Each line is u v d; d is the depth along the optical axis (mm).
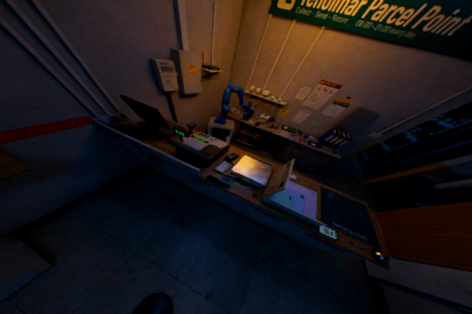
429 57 1135
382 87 1409
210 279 1082
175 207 1462
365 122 1684
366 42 1218
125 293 932
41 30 570
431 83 1243
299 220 811
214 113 2413
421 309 986
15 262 815
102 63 790
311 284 1204
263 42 1542
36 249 992
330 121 1929
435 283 977
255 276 1160
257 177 901
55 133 820
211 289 1040
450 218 642
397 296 1119
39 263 890
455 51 1053
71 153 960
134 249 1120
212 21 1201
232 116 2142
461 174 1739
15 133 692
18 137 709
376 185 2506
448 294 908
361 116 1650
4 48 531
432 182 1872
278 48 1526
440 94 1273
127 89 990
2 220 882
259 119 2143
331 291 1197
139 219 1297
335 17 1174
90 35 687
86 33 672
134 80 990
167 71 1095
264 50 1598
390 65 1265
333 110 1794
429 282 1001
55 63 654
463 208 623
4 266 762
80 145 974
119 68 871
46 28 576
